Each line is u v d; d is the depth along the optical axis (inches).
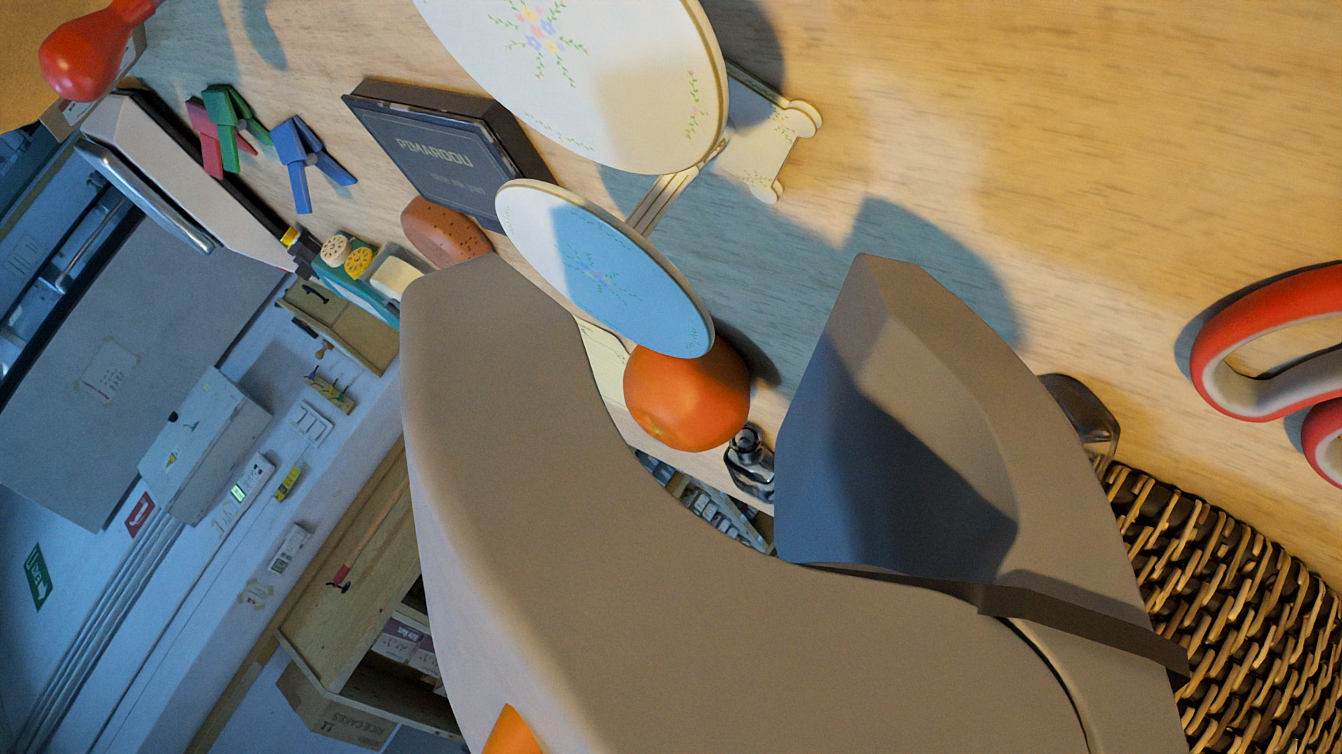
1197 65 4.75
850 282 6.04
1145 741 3.15
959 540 4.52
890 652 3.27
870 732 3.01
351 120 16.36
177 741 81.62
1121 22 4.88
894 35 6.35
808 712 3.03
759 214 10.30
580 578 3.24
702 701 2.98
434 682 97.95
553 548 3.31
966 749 3.02
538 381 4.05
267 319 111.73
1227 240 5.85
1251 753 7.69
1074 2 5.00
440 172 14.03
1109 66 5.27
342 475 90.01
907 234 8.74
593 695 2.92
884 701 3.11
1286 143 4.73
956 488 4.65
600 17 4.31
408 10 10.71
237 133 24.03
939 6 5.79
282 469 91.47
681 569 3.36
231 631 84.00
